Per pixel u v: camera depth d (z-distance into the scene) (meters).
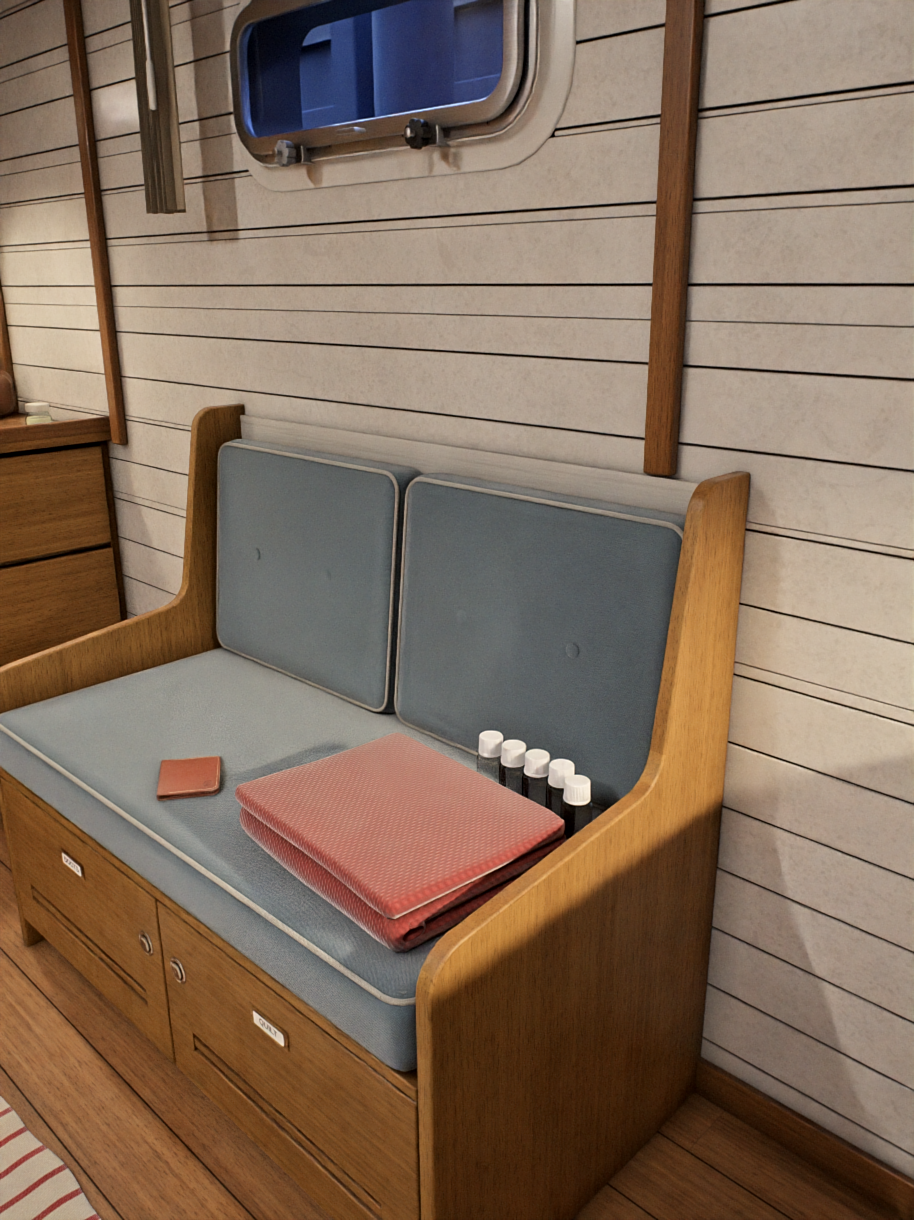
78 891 1.535
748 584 1.214
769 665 1.219
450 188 1.399
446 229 1.422
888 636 1.107
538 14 1.211
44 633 2.249
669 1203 1.279
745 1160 1.340
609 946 1.173
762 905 1.307
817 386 1.099
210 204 1.799
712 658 1.205
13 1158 1.340
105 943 1.506
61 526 2.225
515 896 1.014
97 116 1.996
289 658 1.750
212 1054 1.327
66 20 1.958
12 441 2.096
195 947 1.283
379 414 1.611
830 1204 1.275
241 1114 1.302
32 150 2.214
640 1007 1.265
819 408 1.103
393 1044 0.989
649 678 1.230
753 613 1.218
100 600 2.330
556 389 1.350
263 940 1.123
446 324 1.464
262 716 1.613
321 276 1.633
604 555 1.253
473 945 0.975
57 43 2.039
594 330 1.286
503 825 1.158
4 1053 1.536
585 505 1.285
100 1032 1.578
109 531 2.310
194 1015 1.335
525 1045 1.084
